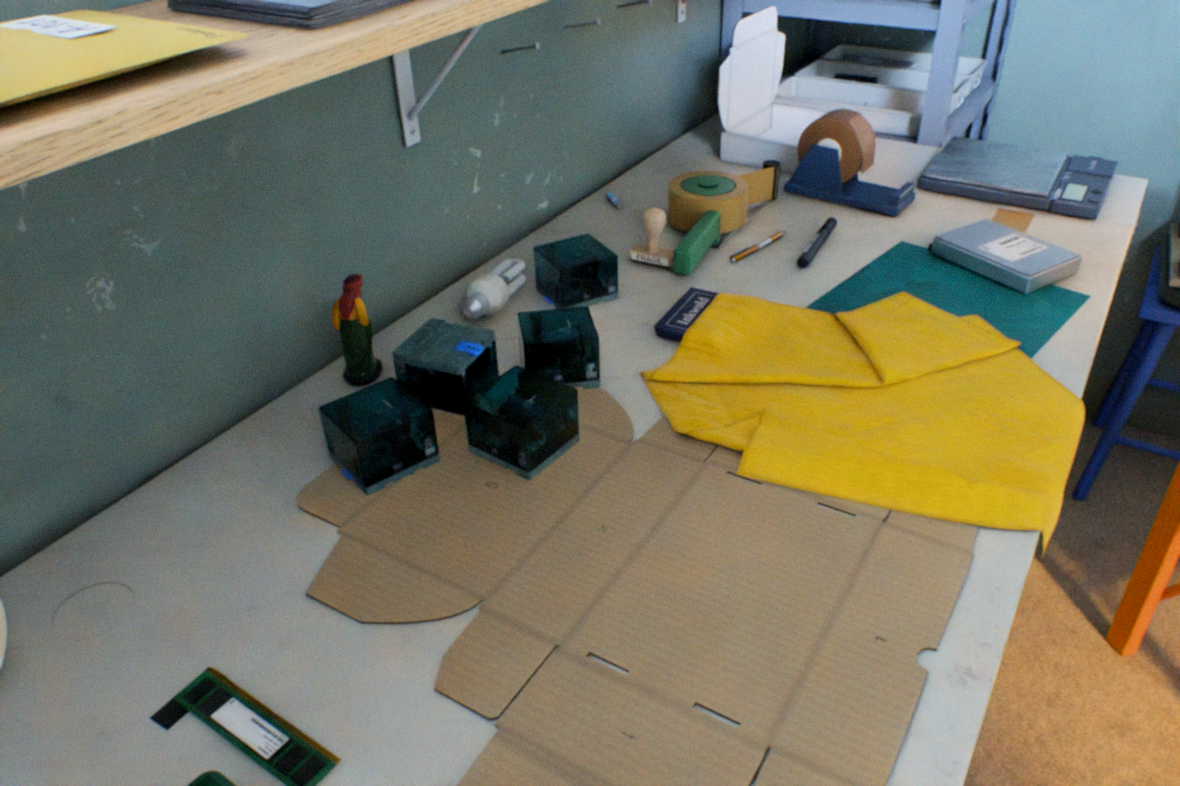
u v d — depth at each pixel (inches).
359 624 26.92
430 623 26.88
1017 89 74.52
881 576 27.79
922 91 65.66
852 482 31.17
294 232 36.44
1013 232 45.59
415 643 26.27
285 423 35.44
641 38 55.46
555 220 50.80
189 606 27.69
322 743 23.63
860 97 67.55
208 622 27.14
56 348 29.34
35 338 28.67
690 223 48.13
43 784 22.87
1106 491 75.84
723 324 39.74
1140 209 74.08
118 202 29.79
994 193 50.59
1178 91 68.85
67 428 30.42
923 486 30.62
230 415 36.19
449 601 27.42
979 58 74.88
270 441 34.50
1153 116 70.48
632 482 31.77
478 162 45.24
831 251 46.65
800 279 44.21
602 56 52.28
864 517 29.99
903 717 23.68
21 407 28.89
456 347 35.30
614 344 39.66
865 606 26.82
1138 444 71.10
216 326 34.45
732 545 29.07
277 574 28.71
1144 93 70.05
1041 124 74.85
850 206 51.32
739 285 43.86
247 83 21.70
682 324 39.93
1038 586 67.36
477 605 27.41
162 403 33.33
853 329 39.13
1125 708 58.56
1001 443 33.13
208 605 27.70
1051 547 70.65
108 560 29.43
